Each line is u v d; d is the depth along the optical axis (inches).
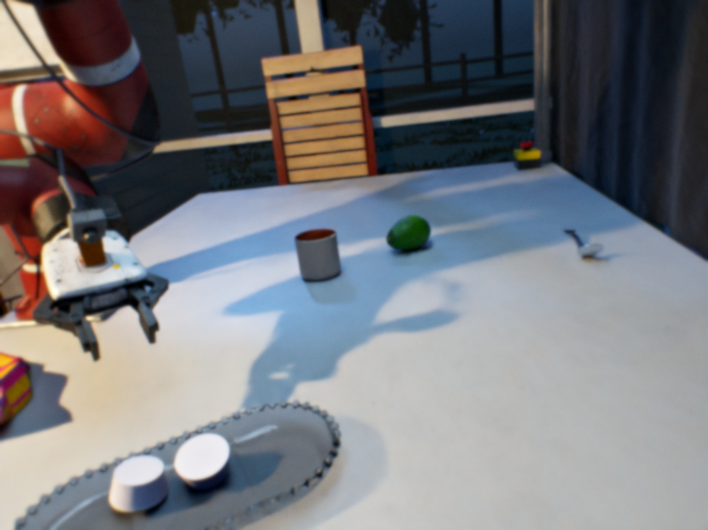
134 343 32.39
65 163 28.71
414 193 60.76
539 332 27.75
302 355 28.47
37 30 33.56
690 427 19.88
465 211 51.12
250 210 62.67
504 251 39.61
